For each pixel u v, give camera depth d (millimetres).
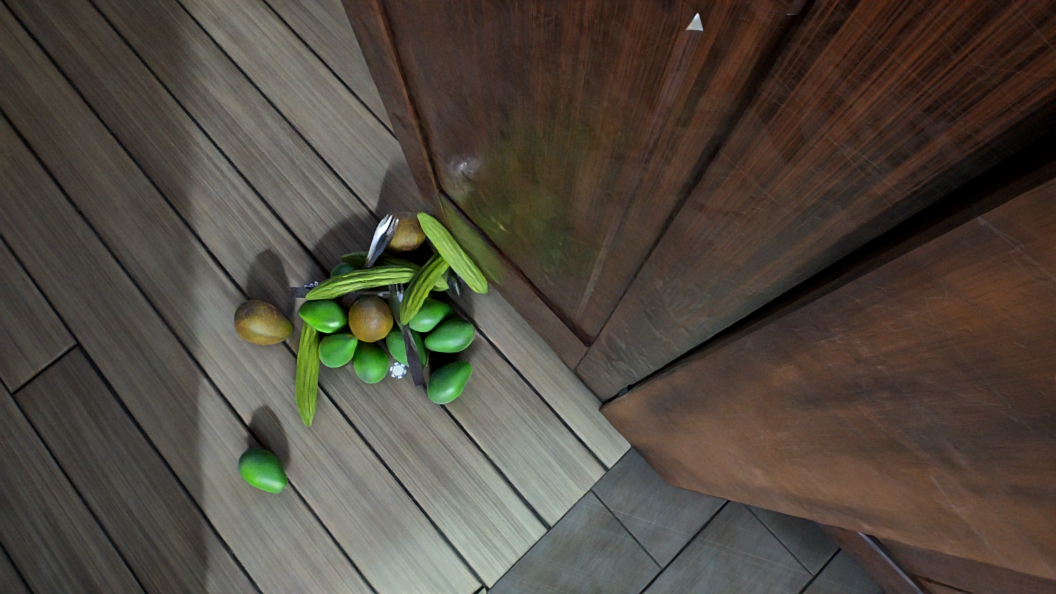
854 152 201
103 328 1050
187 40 1209
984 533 283
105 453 994
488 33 365
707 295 373
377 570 945
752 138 237
